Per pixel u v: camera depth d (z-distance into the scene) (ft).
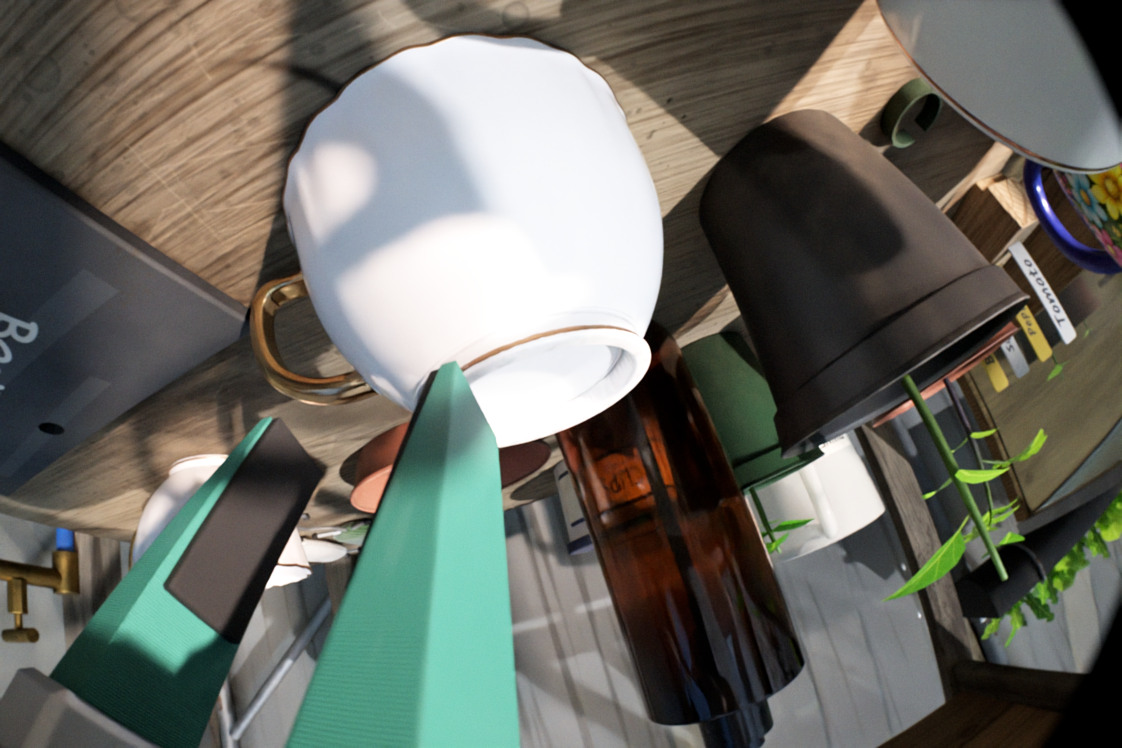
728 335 0.831
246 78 0.263
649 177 0.315
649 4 0.281
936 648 1.064
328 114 0.295
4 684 1.191
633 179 0.284
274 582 0.822
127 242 0.319
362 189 0.266
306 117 0.304
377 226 0.262
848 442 1.066
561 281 0.259
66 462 0.614
